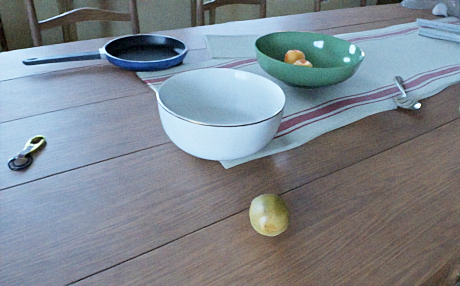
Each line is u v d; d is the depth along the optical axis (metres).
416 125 0.675
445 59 1.009
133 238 0.415
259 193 0.490
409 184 0.524
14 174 0.497
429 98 0.781
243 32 1.123
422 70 0.920
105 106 0.675
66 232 0.417
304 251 0.411
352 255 0.410
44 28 1.234
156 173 0.516
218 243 0.414
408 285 0.378
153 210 0.454
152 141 0.584
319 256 0.406
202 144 0.495
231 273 0.382
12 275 0.363
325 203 0.481
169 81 0.588
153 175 0.512
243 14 3.378
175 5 2.975
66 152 0.547
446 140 0.634
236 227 0.436
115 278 0.369
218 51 0.960
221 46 0.995
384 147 0.605
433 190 0.515
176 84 0.603
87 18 1.306
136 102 0.695
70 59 0.813
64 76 0.780
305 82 0.719
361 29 1.221
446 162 0.576
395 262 0.404
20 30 2.444
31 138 0.564
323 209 0.471
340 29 1.207
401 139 0.630
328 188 0.507
